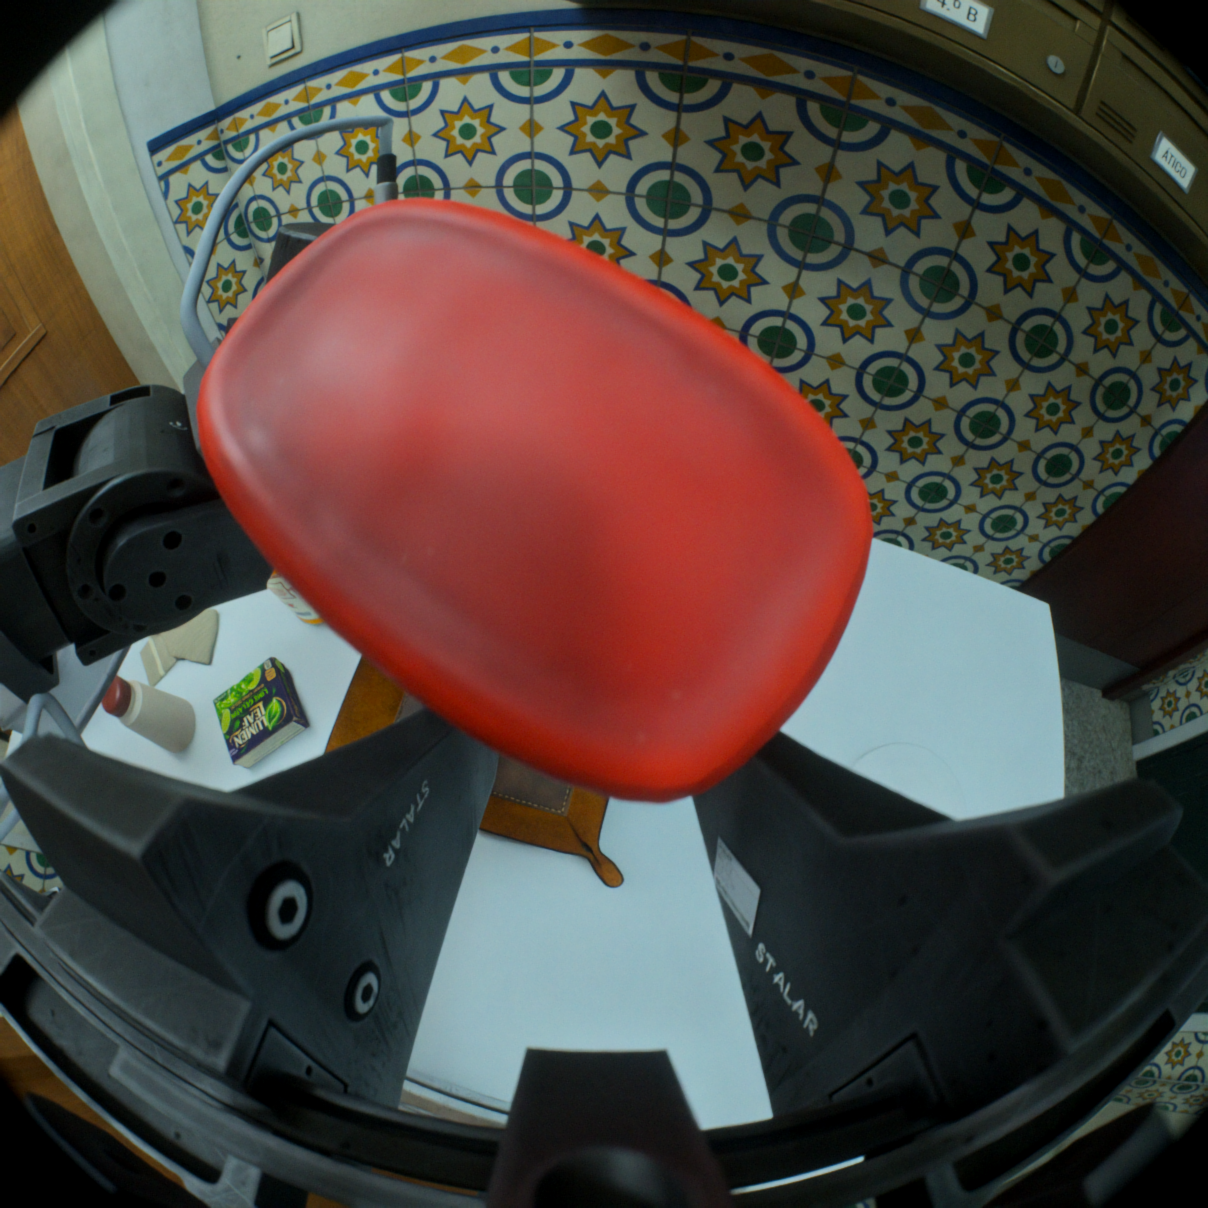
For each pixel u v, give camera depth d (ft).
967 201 1.201
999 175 1.012
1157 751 3.128
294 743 1.248
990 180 1.057
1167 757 2.948
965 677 1.462
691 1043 0.933
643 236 1.916
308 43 0.882
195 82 0.791
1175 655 2.777
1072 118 0.383
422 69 1.159
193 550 0.327
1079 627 3.243
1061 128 0.495
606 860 1.051
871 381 2.242
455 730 0.220
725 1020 0.967
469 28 0.970
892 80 0.876
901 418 2.366
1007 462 2.277
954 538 2.990
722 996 1.003
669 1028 0.956
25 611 0.205
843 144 1.228
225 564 0.367
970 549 3.016
